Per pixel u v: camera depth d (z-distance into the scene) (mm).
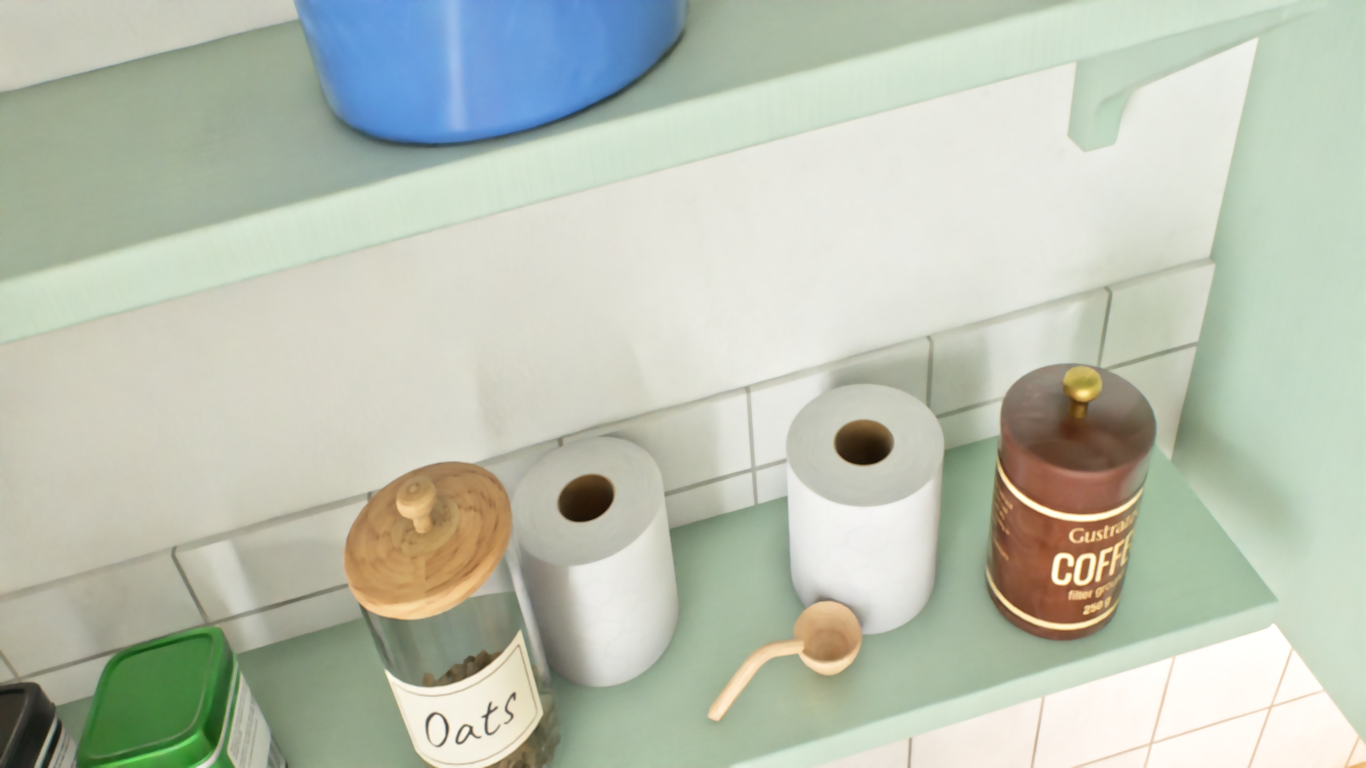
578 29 381
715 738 648
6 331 389
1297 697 1101
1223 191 728
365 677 726
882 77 407
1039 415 614
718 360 718
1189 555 692
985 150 671
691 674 685
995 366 761
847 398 694
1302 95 637
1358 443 641
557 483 679
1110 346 774
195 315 620
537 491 676
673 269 671
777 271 688
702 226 658
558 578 634
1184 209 730
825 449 662
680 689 678
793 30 429
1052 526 608
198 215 391
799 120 409
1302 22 626
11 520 670
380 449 700
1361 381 630
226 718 588
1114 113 641
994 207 696
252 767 615
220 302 619
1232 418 763
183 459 672
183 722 563
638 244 656
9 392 622
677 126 400
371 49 380
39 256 388
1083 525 600
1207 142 703
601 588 637
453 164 390
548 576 638
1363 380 628
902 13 424
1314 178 639
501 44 373
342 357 656
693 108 397
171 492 684
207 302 617
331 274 624
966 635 674
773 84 399
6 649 714
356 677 727
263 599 738
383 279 632
